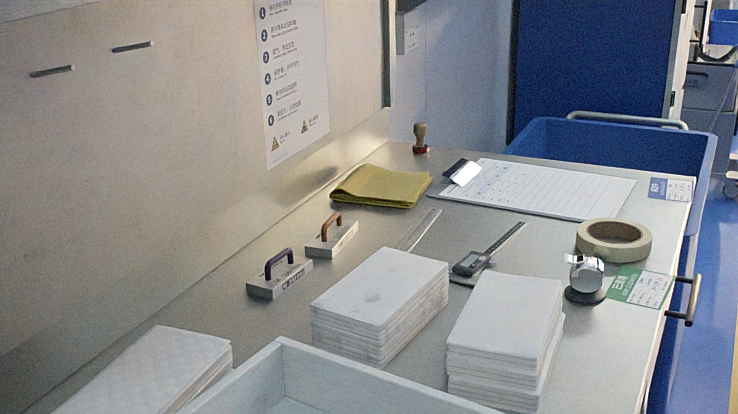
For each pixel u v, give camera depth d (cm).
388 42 158.5
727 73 328.8
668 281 110.2
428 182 145.1
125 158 95.7
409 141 192.3
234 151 116.5
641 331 98.9
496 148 264.5
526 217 131.3
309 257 120.1
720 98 333.5
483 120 246.2
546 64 257.1
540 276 112.6
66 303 90.3
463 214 133.1
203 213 111.7
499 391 85.0
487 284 98.1
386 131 167.9
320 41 135.0
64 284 89.6
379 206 137.2
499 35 248.7
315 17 132.3
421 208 135.9
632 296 106.7
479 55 233.0
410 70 186.3
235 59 113.4
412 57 186.3
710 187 364.2
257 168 122.8
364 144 158.8
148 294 104.2
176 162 104.6
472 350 86.2
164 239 104.6
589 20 246.5
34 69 81.5
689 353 243.4
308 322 103.0
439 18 198.7
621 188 140.8
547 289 96.5
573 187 141.8
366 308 93.7
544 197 138.0
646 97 247.8
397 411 78.1
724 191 351.0
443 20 201.5
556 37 252.6
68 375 93.1
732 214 336.3
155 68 98.2
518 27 267.7
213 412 76.5
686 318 119.4
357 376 79.4
